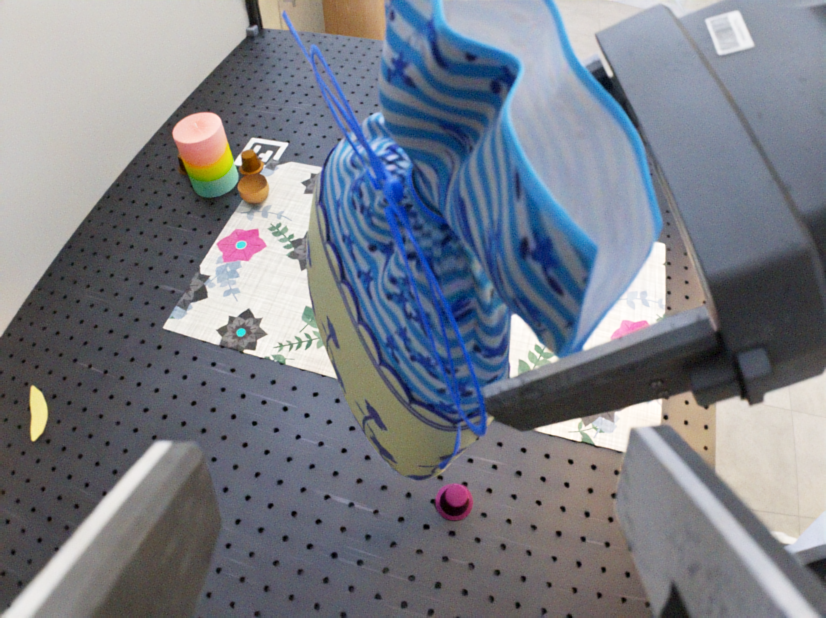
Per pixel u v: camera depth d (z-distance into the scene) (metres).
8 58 0.487
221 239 0.674
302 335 0.598
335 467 0.518
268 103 0.840
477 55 0.105
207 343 0.591
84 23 0.579
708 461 0.524
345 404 0.555
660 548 0.077
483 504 0.501
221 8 0.861
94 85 0.637
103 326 0.599
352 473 0.515
